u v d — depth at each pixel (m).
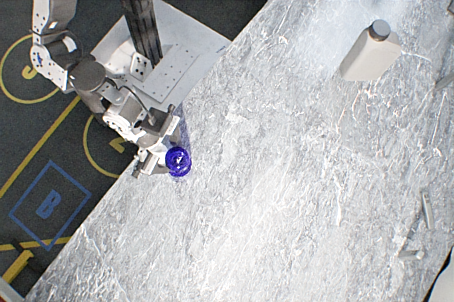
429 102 1.075
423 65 1.105
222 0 1.986
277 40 1.094
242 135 1.019
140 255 0.932
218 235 0.954
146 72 1.307
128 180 0.975
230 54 1.075
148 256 0.932
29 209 1.674
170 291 0.915
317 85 1.066
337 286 0.937
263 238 0.958
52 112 1.790
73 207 1.689
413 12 1.151
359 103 1.060
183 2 1.971
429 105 1.073
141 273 0.921
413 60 1.106
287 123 1.034
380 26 0.859
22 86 1.815
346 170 1.011
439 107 1.074
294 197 0.987
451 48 1.128
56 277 0.906
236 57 1.074
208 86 1.048
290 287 0.932
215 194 0.978
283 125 1.032
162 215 0.958
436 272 0.956
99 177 1.728
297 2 1.131
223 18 1.959
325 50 1.095
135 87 1.337
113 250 0.931
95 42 1.891
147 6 1.040
